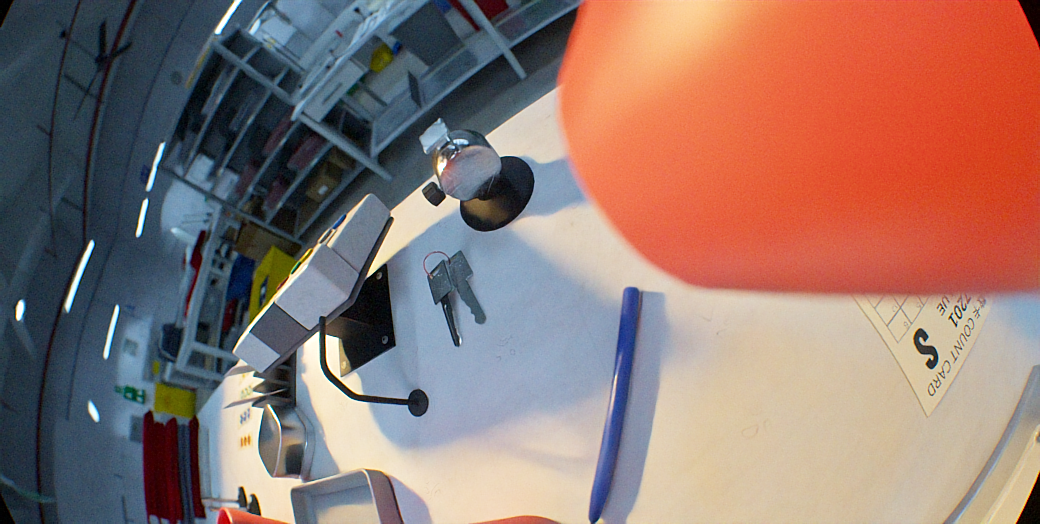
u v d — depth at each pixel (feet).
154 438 1.513
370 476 0.652
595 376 0.574
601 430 0.528
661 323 0.548
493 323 0.733
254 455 1.165
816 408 0.347
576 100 0.179
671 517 0.401
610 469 0.467
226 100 5.594
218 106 4.856
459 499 0.600
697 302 0.526
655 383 0.513
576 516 0.478
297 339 0.704
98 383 7.910
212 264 17.960
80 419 5.466
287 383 1.088
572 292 0.663
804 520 0.275
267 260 8.252
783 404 0.383
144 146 10.245
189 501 1.434
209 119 4.798
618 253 0.642
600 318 0.612
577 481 0.508
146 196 11.167
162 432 1.611
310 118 5.289
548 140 0.863
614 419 0.496
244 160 7.208
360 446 0.804
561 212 0.752
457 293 0.823
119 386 9.439
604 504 0.451
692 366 0.491
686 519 0.387
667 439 0.464
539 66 6.072
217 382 11.106
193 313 6.058
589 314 0.627
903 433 0.223
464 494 0.600
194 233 16.494
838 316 0.374
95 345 8.638
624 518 0.438
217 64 4.856
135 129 9.181
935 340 0.229
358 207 0.846
